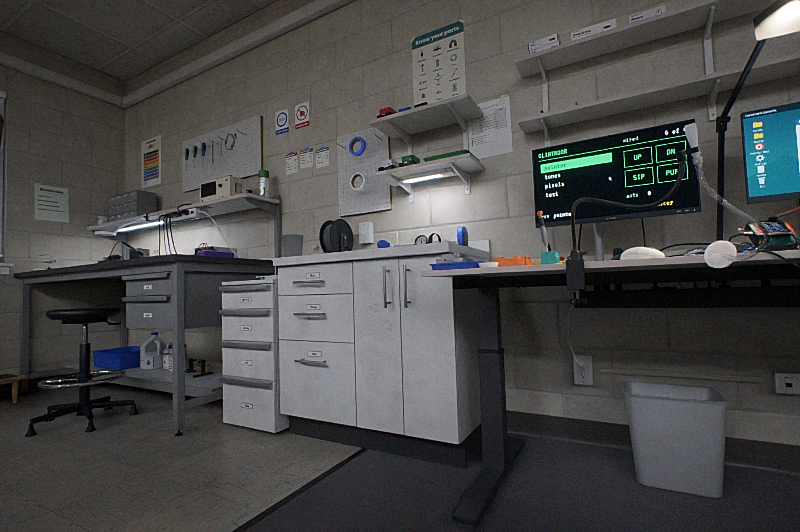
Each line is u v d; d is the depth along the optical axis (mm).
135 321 2153
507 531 1107
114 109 3564
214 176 2947
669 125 1385
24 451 1812
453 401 1465
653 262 876
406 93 2186
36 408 2535
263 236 2709
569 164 1542
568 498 1269
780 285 1412
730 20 1501
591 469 1462
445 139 2064
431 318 1518
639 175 1426
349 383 1698
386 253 1590
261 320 1943
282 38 2671
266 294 1931
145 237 3423
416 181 2101
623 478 1387
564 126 1780
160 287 2047
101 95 3433
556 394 1767
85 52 3203
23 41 3031
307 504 1282
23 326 2894
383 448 1676
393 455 1641
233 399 2027
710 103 1513
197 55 3129
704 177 1527
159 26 2922
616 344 1657
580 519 1153
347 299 1715
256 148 2731
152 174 3394
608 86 1698
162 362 2856
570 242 1755
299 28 2596
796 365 1386
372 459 1609
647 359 1602
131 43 3108
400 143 2197
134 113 3564
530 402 1820
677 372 1548
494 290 1427
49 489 1439
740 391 1458
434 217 2083
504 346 1887
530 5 1869
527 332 1835
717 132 1403
